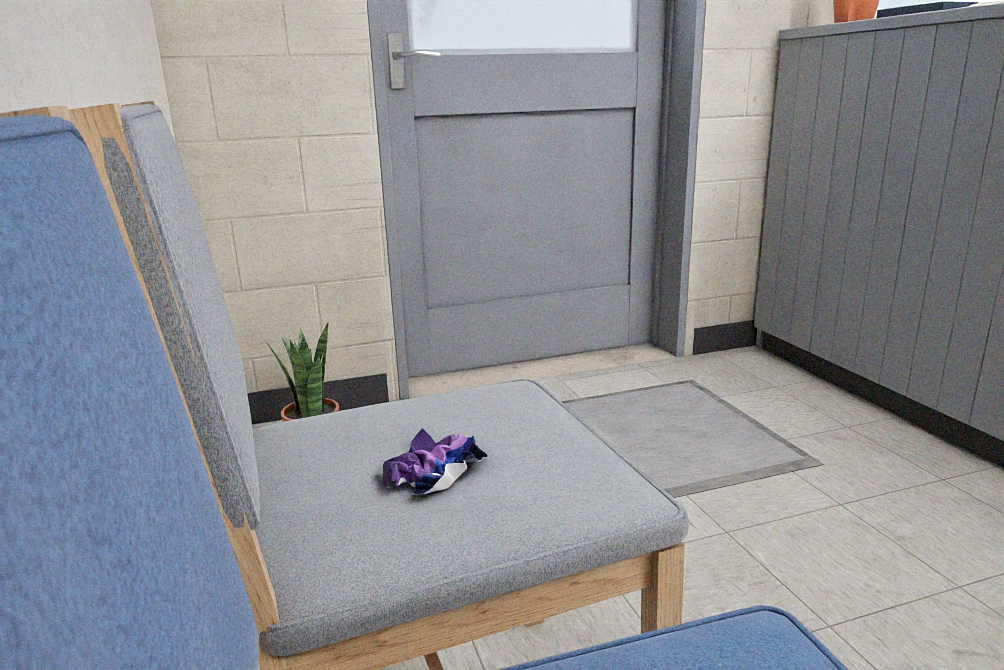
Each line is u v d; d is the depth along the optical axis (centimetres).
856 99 200.9
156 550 30.4
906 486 169.6
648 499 80.2
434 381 238.9
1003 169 163.7
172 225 52.8
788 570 141.8
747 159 237.7
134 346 33.4
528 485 81.9
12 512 18.8
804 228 227.1
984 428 176.8
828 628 126.5
